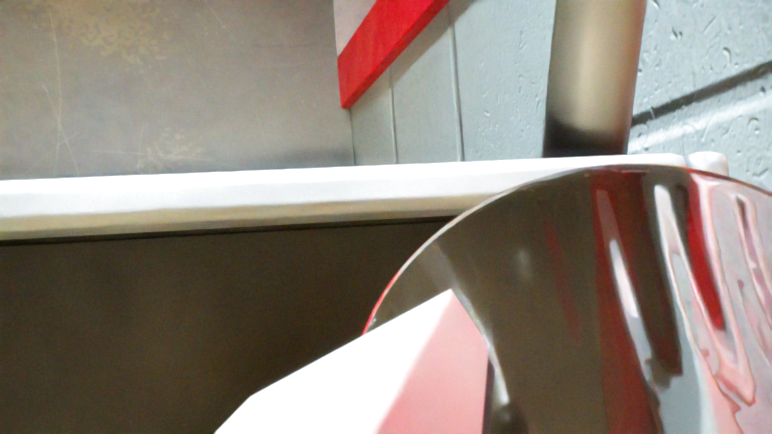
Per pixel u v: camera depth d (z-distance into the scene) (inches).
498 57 25.11
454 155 29.27
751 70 14.64
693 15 16.09
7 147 41.15
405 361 2.13
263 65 43.78
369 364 2.33
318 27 44.48
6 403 9.36
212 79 43.24
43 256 9.53
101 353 9.58
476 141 27.19
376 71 37.47
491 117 25.87
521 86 23.65
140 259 9.73
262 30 43.90
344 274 10.16
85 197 8.67
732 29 15.06
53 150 41.53
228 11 43.63
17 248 9.49
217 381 9.80
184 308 9.78
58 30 41.98
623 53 10.06
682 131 16.59
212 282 9.86
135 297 9.69
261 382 9.89
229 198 8.95
